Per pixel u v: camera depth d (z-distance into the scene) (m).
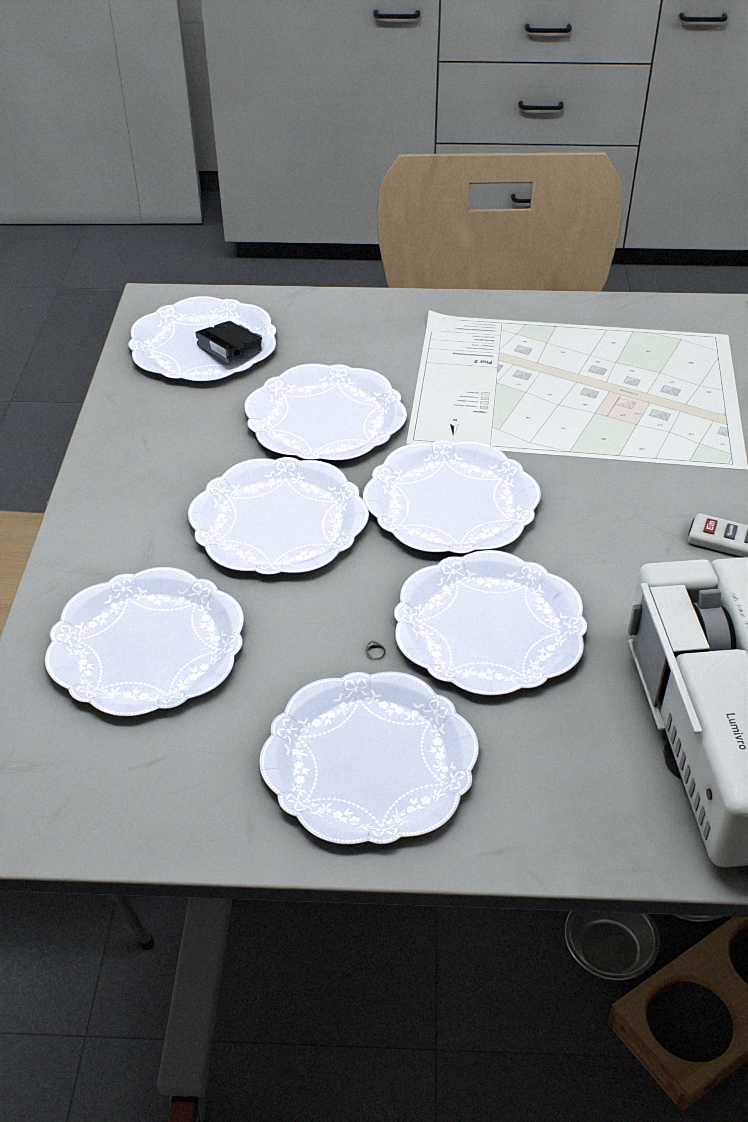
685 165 2.989
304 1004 1.756
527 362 1.638
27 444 2.704
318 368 1.610
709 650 1.140
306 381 1.603
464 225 1.970
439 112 2.922
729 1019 1.737
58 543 1.384
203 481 1.462
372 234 3.156
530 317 1.719
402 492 1.443
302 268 3.246
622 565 1.353
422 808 1.120
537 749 1.169
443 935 1.834
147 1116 1.643
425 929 1.841
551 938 1.830
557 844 1.092
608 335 1.684
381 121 2.944
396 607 1.289
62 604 1.313
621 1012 1.687
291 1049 1.709
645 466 1.478
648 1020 1.736
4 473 2.631
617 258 3.242
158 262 3.272
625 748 1.169
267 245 3.259
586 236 1.981
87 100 3.166
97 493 1.447
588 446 1.506
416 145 2.983
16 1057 1.702
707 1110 1.645
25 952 1.818
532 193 1.946
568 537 1.386
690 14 2.740
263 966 1.799
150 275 3.224
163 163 3.285
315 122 2.953
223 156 3.024
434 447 1.486
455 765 1.148
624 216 3.091
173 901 1.878
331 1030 1.728
